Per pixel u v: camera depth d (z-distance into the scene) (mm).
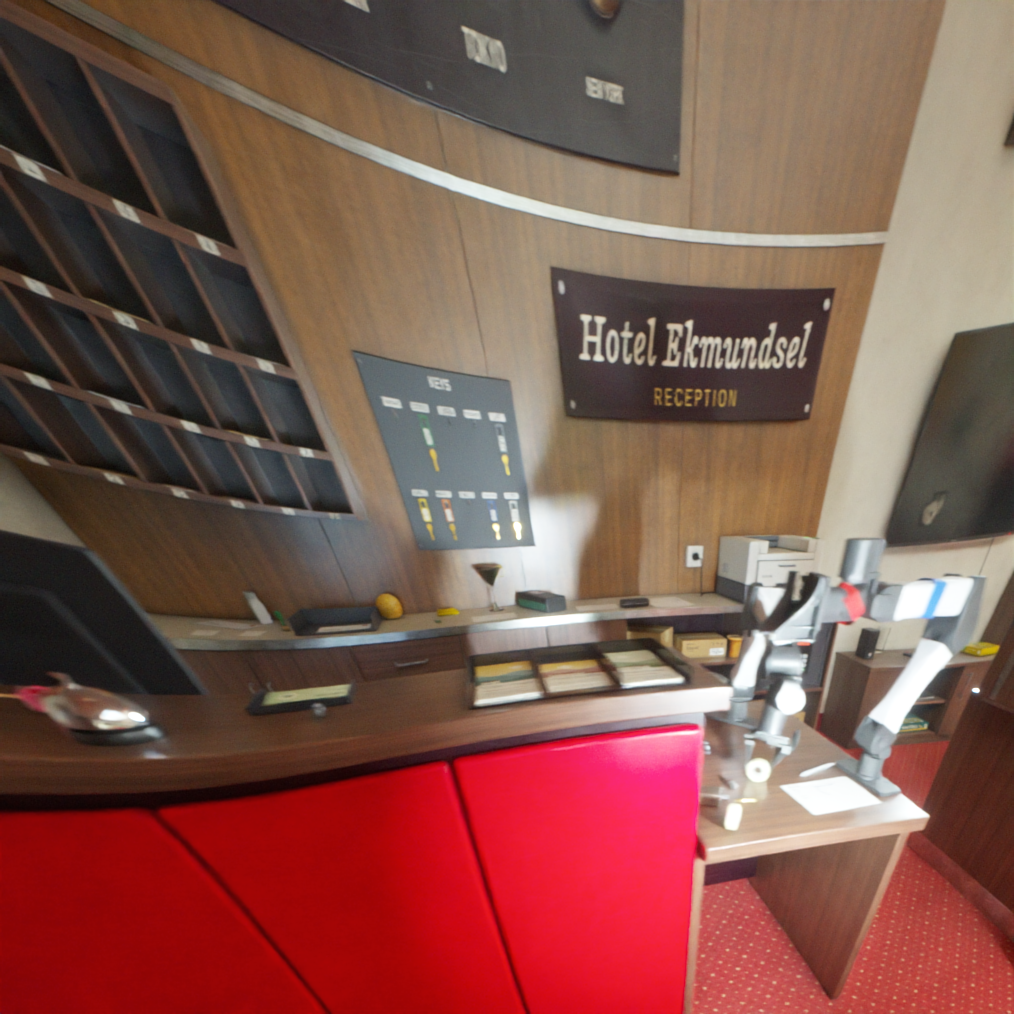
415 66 1532
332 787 685
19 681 775
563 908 1010
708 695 731
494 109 1579
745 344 1924
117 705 584
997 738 1734
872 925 1939
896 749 3186
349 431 1795
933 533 2561
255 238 1596
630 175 1690
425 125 1572
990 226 2043
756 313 1893
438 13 1514
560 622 2063
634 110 1640
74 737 584
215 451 1766
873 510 2459
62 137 1440
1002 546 2804
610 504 2112
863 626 2892
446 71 1544
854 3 1706
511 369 1803
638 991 1293
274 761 607
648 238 1751
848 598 820
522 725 683
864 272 1959
